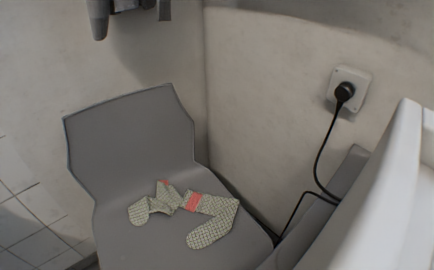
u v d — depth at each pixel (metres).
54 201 0.594
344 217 0.126
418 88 0.303
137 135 0.628
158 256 0.519
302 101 0.545
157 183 0.694
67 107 0.516
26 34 0.359
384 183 0.092
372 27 0.328
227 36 0.648
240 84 0.704
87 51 0.489
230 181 1.052
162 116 0.639
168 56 0.678
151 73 0.665
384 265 0.059
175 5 0.599
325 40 0.421
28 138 0.462
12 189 0.468
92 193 0.585
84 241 0.762
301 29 0.453
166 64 0.688
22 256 0.555
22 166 0.474
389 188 0.088
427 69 0.277
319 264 0.088
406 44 0.291
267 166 0.778
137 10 0.528
